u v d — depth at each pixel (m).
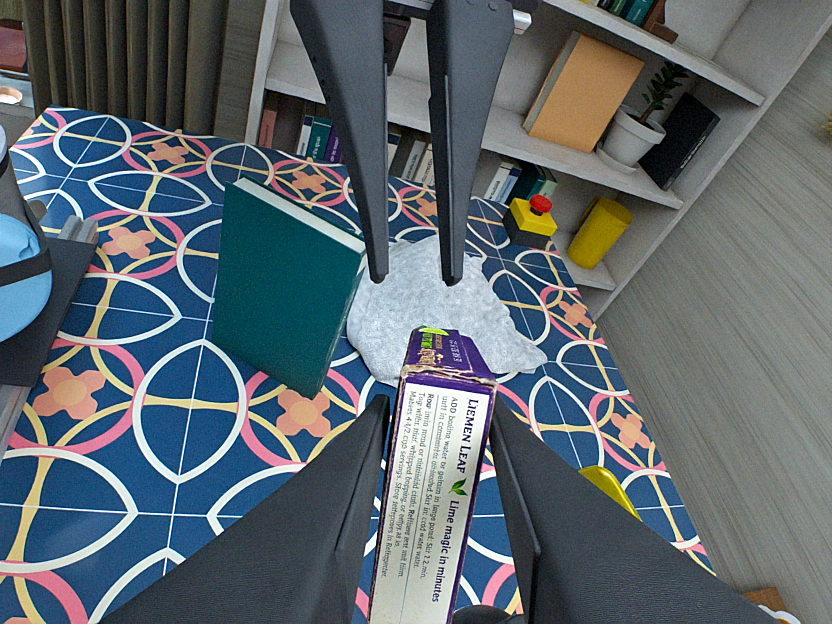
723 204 1.122
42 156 0.595
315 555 0.077
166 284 0.528
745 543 0.940
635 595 0.065
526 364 0.600
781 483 0.894
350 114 0.178
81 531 0.337
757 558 0.909
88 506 0.351
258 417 0.459
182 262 0.558
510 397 0.594
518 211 0.843
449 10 0.200
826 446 0.826
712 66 0.935
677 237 1.246
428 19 0.217
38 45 0.763
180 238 0.584
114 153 0.651
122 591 0.322
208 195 0.659
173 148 0.706
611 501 0.092
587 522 0.084
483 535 0.455
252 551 0.077
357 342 0.546
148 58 0.796
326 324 0.420
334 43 0.178
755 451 0.959
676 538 0.529
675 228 1.256
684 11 0.992
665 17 0.998
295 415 0.475
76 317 0.459
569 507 0.090
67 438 0.379
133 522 0.356
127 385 0.432
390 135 0.977
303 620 0.063
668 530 0.533
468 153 0.194
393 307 0.574
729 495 0.997
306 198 0.733
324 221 0.381
